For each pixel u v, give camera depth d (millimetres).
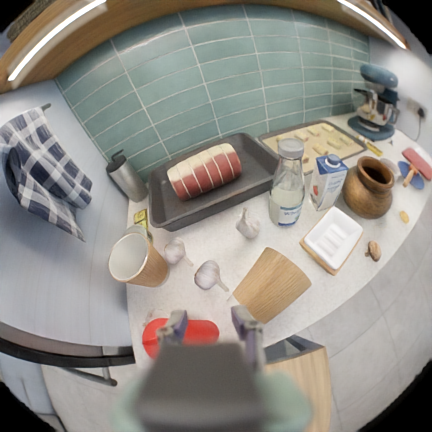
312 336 697
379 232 236
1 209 101
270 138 559
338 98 502
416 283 436
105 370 180
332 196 291
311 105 521
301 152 203
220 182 439
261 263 227
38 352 66
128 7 112
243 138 530
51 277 165
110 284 303
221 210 406
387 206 199
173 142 522
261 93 460
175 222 378
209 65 363
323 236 272
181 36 277
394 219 229
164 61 324
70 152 308
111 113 385
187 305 290
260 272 216
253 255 320
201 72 375
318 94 483
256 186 357
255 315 189
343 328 632
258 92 456
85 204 244
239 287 229
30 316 91
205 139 547
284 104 504
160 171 544
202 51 325
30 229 155
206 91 423
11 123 94
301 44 317
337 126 490
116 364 178
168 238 410
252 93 456
